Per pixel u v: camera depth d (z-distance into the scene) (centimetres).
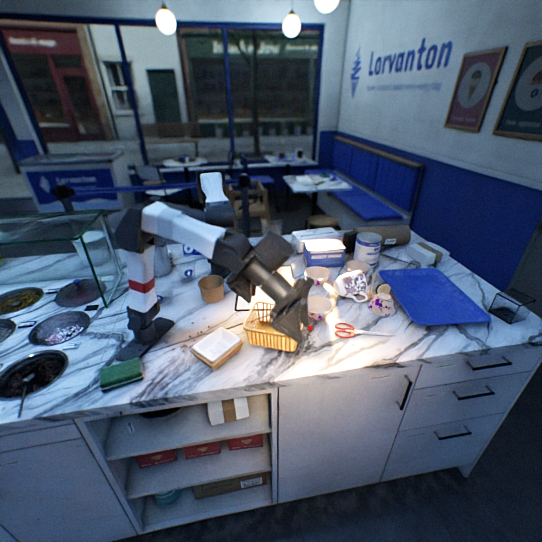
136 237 69.2
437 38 260.6
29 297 121.1
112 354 90.3
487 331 97.4
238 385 80.5
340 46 426.5
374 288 119.1
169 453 109.9
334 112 469.3
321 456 111.1
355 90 411.4
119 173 411.0
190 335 96.2
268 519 130.6
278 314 69.6
